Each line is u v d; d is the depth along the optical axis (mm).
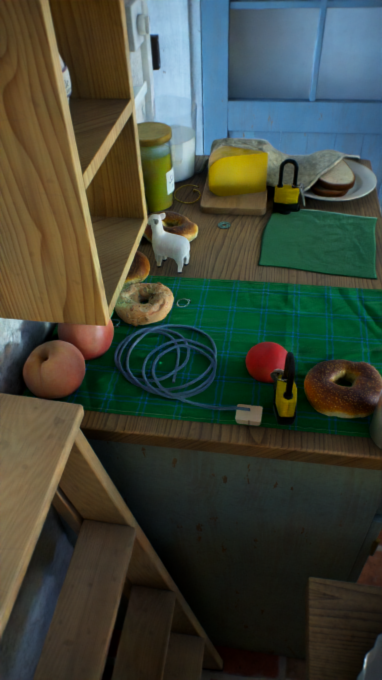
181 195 1094
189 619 994
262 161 1012
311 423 660
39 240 488
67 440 580
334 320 796
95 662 628
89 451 650
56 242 486
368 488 690
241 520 804
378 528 765
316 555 847
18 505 523
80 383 686
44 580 881
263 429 658
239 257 926
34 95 393
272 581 944
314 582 619
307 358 741
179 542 891
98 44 544
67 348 669
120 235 655
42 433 585
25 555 489
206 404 689
